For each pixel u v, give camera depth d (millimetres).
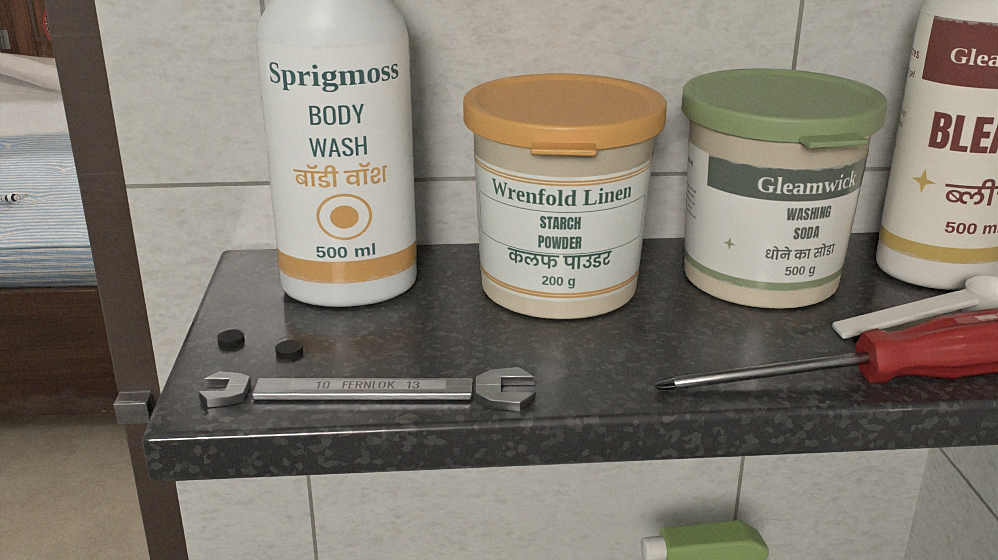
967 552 658
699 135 515
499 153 486
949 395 451
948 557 682
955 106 505
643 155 493
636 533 718
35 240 2342
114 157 578
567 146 459
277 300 535
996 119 502
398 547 707
